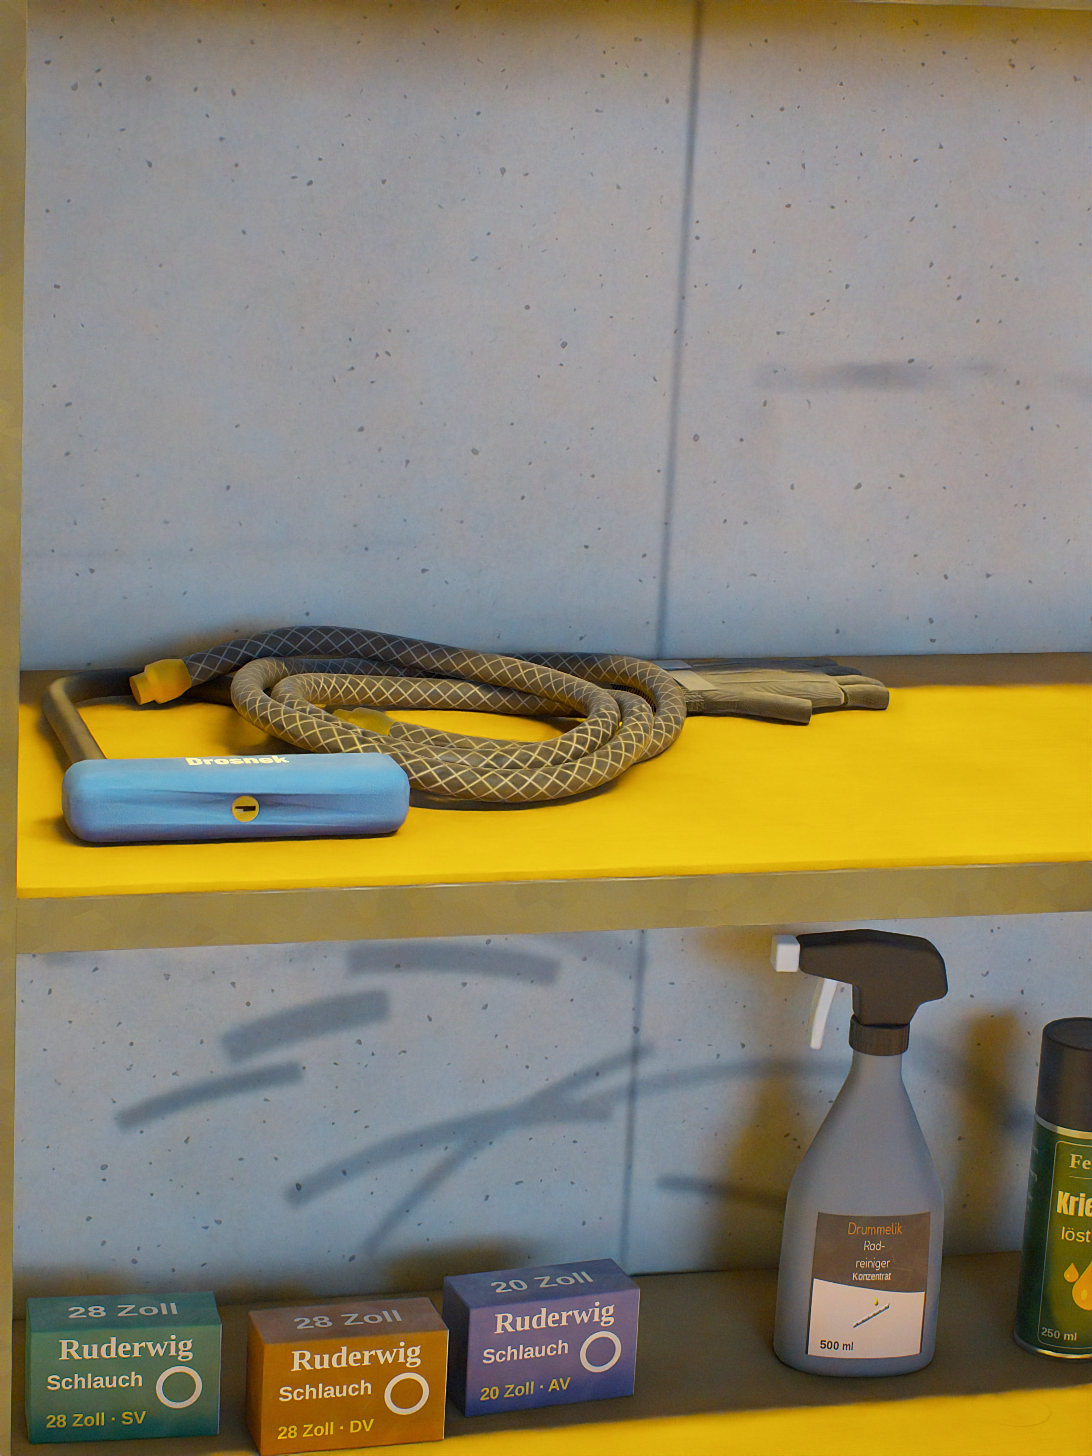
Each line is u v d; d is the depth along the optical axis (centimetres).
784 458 197.1
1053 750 181.6
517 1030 202.1
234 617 190.9
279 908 153.9
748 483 196.9
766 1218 209.9
